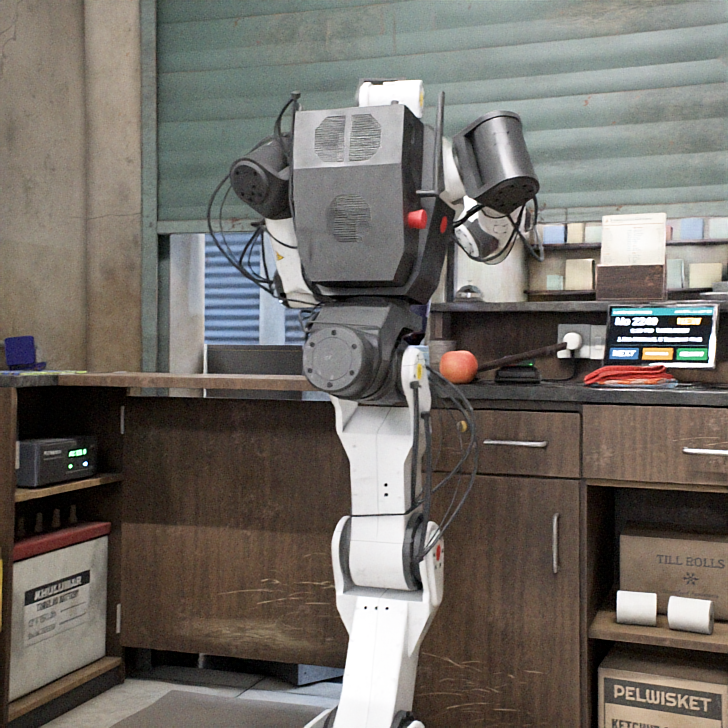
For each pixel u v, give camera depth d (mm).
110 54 3544
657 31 2937
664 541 2490
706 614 2315
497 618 2373
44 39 3375
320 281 1901
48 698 2962
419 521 2044
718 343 2728
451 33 3124
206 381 2804
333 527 3040
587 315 2829
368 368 1805
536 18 3048
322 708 3071
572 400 2312
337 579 2091
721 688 2309
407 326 1973
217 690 3235
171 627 3206
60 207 3445
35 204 3328
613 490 2802
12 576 2803
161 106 3416
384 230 1842
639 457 2273
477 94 3088
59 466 3007
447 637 2409
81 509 3340
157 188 3410
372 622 2034
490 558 2377
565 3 3017
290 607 3084
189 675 3380
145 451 3232
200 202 3367
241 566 3133
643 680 2366
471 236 2166
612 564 2784
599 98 2974
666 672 2377
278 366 3347
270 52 3302
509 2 3067
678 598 2363
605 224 2781
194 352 3640
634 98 2942
